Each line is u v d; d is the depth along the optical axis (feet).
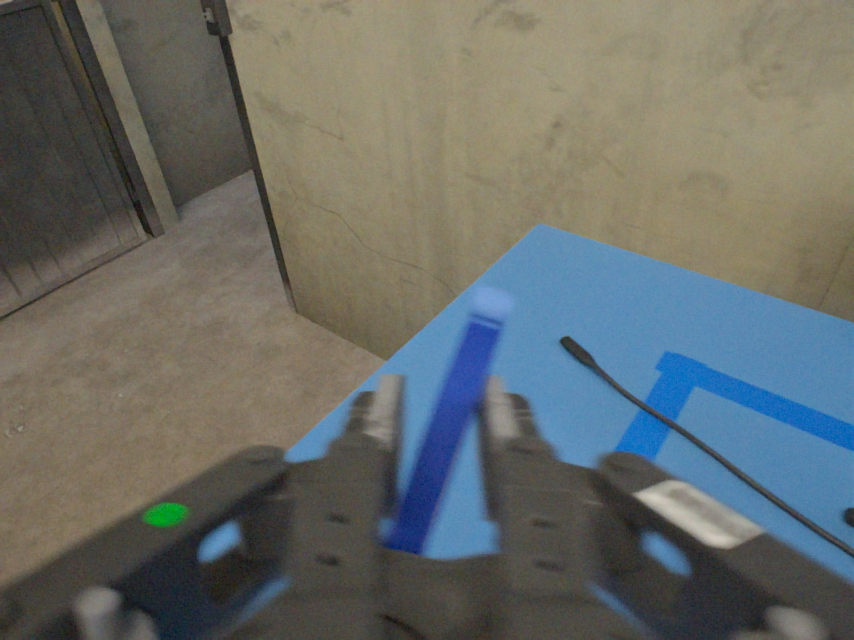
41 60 6.426
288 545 0.361
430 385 1.701
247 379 5.998
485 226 4.124
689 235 3.175
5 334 6.858
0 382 6.192
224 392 5.871
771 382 1.620
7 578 4.405
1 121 6.346
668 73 2.784
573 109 3.208
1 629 0.228
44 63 6.478
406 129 4.095
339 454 0.367
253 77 4.882
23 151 6.640
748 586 0.259
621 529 0.341
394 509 0.418
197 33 8.361
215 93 8.960
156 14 7.789
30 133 6.630
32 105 6.526
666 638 0.310
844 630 0.226
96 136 7.209
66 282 7.663
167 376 6.108
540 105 3.324
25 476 5.178
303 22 4.157
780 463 1.411
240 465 0.354
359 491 0.300
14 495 5.019
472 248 4.330
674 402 1.587
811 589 0.248
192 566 0.300
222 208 9.012
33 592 0.249
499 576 0.266
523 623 0.205
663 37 2.709
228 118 9.313
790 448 1.443
